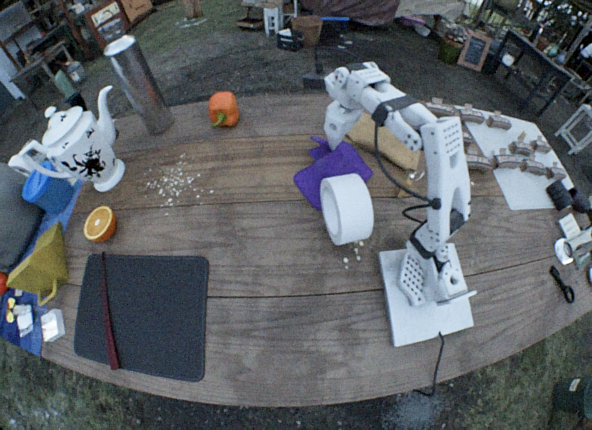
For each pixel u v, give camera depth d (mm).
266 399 276
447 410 776
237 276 362
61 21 2661
